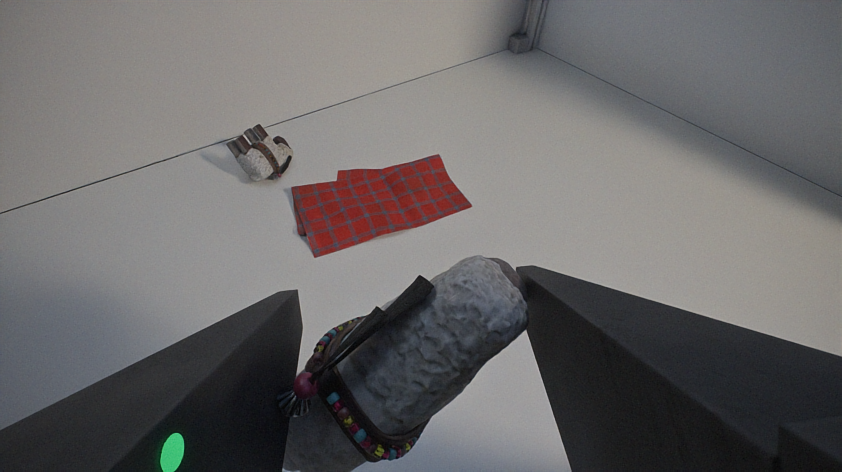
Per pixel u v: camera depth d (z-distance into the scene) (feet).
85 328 1.107
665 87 2.002
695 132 1.924
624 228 1.460
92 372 1.026
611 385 0.187
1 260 1.251
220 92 1.586
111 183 1.512
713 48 1.763
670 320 0.197
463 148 1.757
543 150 1.772
